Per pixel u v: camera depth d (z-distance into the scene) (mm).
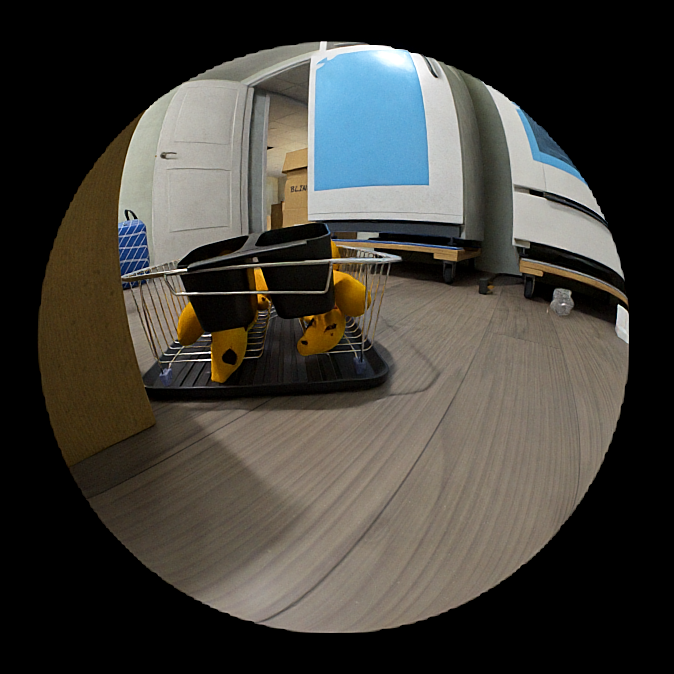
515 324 599
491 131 1182
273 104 2951
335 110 1008
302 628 83
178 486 195
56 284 145
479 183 1171
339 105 987
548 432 243
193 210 2182
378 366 381
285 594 117
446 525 166
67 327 167
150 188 1909
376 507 190
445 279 1045
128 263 1079
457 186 866
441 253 966
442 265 1672
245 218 2737
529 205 731
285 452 249
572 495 144
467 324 593
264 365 397
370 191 1068
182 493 189
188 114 1705
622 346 448
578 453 195
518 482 190
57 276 144
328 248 297
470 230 1045
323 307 331
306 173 1648
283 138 4637
